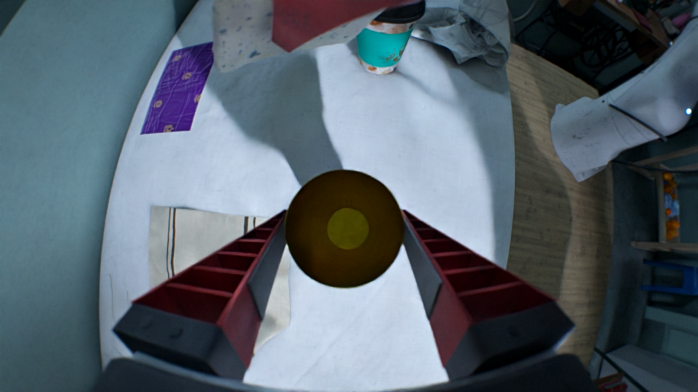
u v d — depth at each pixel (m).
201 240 0.270
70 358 0.182
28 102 0.124
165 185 0.286
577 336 0.296
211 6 0.344
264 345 0.256
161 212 0.279
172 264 0.265
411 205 0.283
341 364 0.253
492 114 0.302
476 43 0.291
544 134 0.357
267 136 0.295
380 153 0.292
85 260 0.240
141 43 0.273
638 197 1.115
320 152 0.292
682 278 0.767
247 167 0.289
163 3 0.277
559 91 0.375
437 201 0.283
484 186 0.286
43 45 0.120
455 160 0.291
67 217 0.206
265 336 0.243
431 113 0.301
